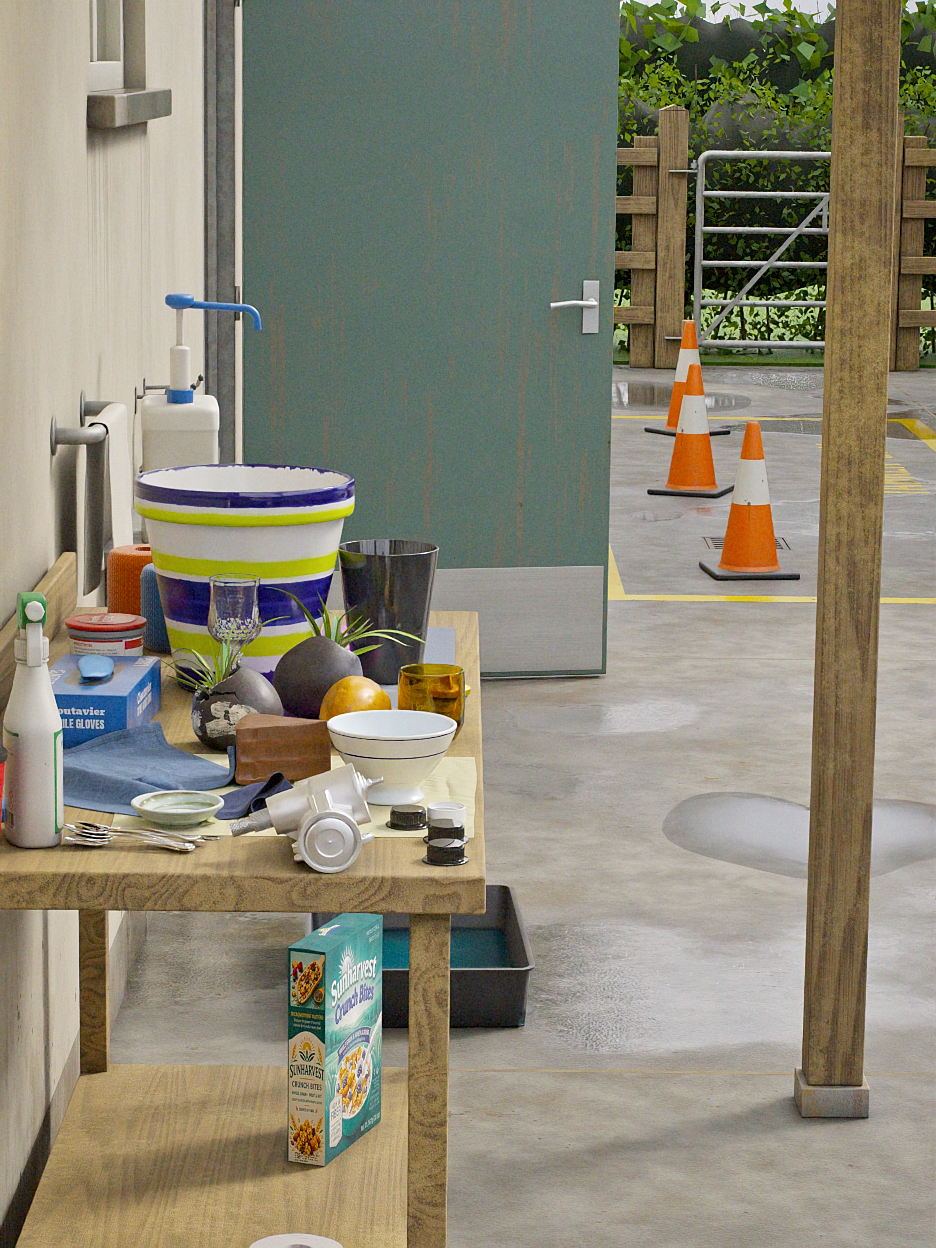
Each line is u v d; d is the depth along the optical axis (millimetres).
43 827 3193
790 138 17512
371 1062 4393
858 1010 5069
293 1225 4049
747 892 6456
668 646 9124
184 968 5874
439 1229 3206
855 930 5045
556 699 8357
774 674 8731
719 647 9119
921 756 7731
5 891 3116
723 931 6167
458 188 8332
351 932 4302
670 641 9202
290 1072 4255
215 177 8249
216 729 3629
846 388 4890
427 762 3379
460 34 8261
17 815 3193
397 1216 4085
